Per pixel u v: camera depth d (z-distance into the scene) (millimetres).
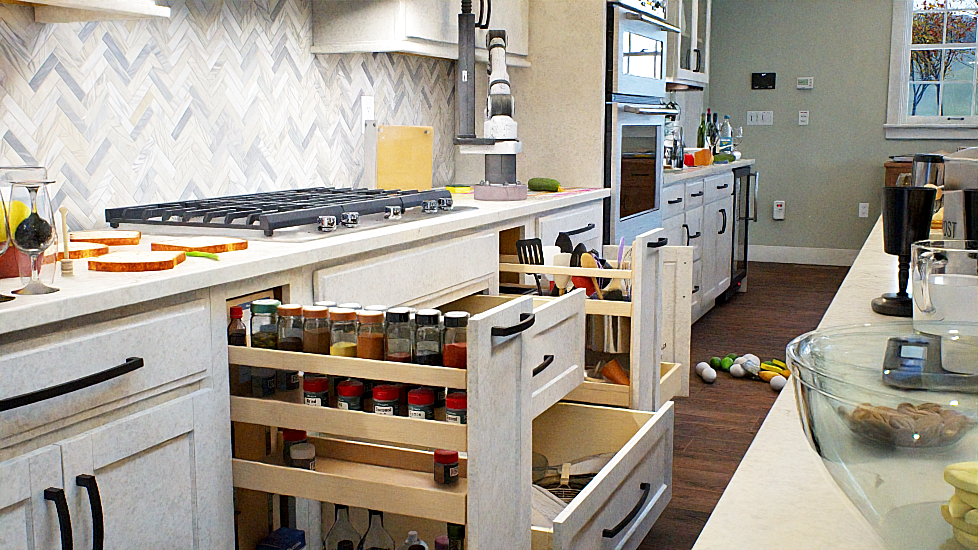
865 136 8275
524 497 1868
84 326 1519
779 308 6511
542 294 3132
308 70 3119
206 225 2187
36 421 1433
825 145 8404
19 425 1406
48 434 1481
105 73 2358
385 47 3020
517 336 1807
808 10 8317
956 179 1397
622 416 2824
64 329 1498
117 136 2404
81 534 1523
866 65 8202
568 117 3915
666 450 2762
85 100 2307
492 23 3608
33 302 1402
